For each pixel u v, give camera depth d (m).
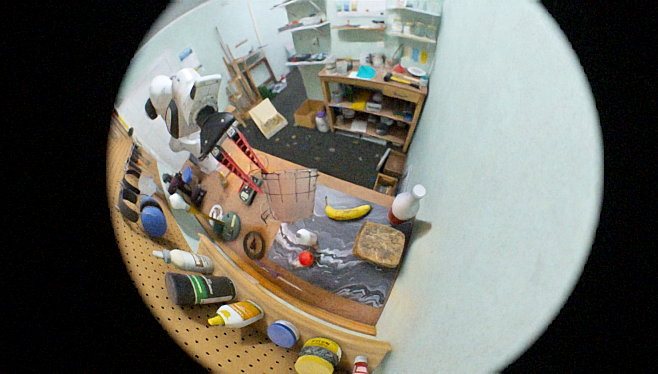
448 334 0.098
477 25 0.204
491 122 0.201
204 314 0.090
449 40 0.528
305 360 0.089
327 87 1.464
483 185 0.200
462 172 0.297
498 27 0.117
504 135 0.159
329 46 1.362
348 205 0.624
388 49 1.216
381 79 1.179
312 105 2.191
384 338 0.254
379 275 0.482
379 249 0.449
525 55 0.077
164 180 0.446
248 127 2.225
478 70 0.250
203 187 0.667
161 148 0.890
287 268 0.497
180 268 0.118
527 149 0.105
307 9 0.968
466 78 0.333
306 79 1.877
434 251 0.301
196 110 0.183
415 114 1.320
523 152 0.113
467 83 0.326
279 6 0.773
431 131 0.752
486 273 0.114
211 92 0.195
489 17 0.132
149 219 0.109
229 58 1.534
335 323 0.340
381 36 1.099
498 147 0.174
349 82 1.280
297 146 1.936
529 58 0.071
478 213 0.192
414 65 1.265
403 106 1.536
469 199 0.235
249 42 1.746
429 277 0.260
